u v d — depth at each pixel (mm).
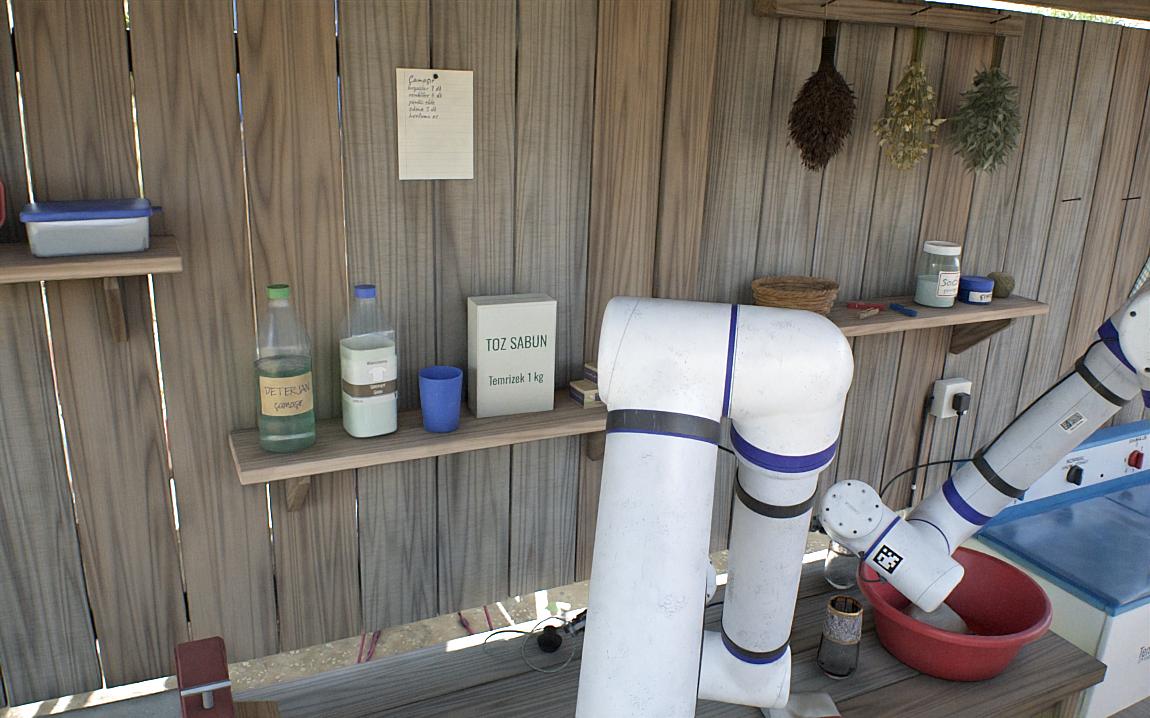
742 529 1171
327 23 1345
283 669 2908
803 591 1954
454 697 1582
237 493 1493
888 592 1879
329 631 1641
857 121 1831
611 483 1011
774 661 1298
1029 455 1483
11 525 1349
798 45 1716
